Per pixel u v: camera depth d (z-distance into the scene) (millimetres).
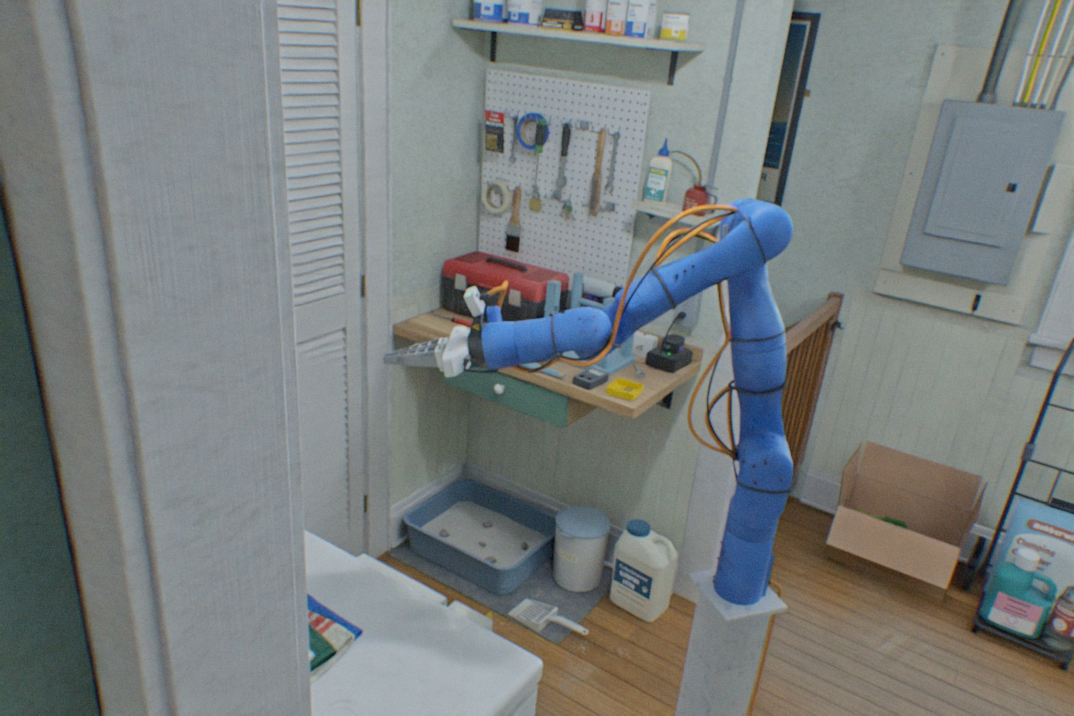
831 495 3522
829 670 2664
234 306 582
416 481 3092
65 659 688
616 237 2613
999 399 3051
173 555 602
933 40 2825
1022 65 2695
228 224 558
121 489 556
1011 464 3098
